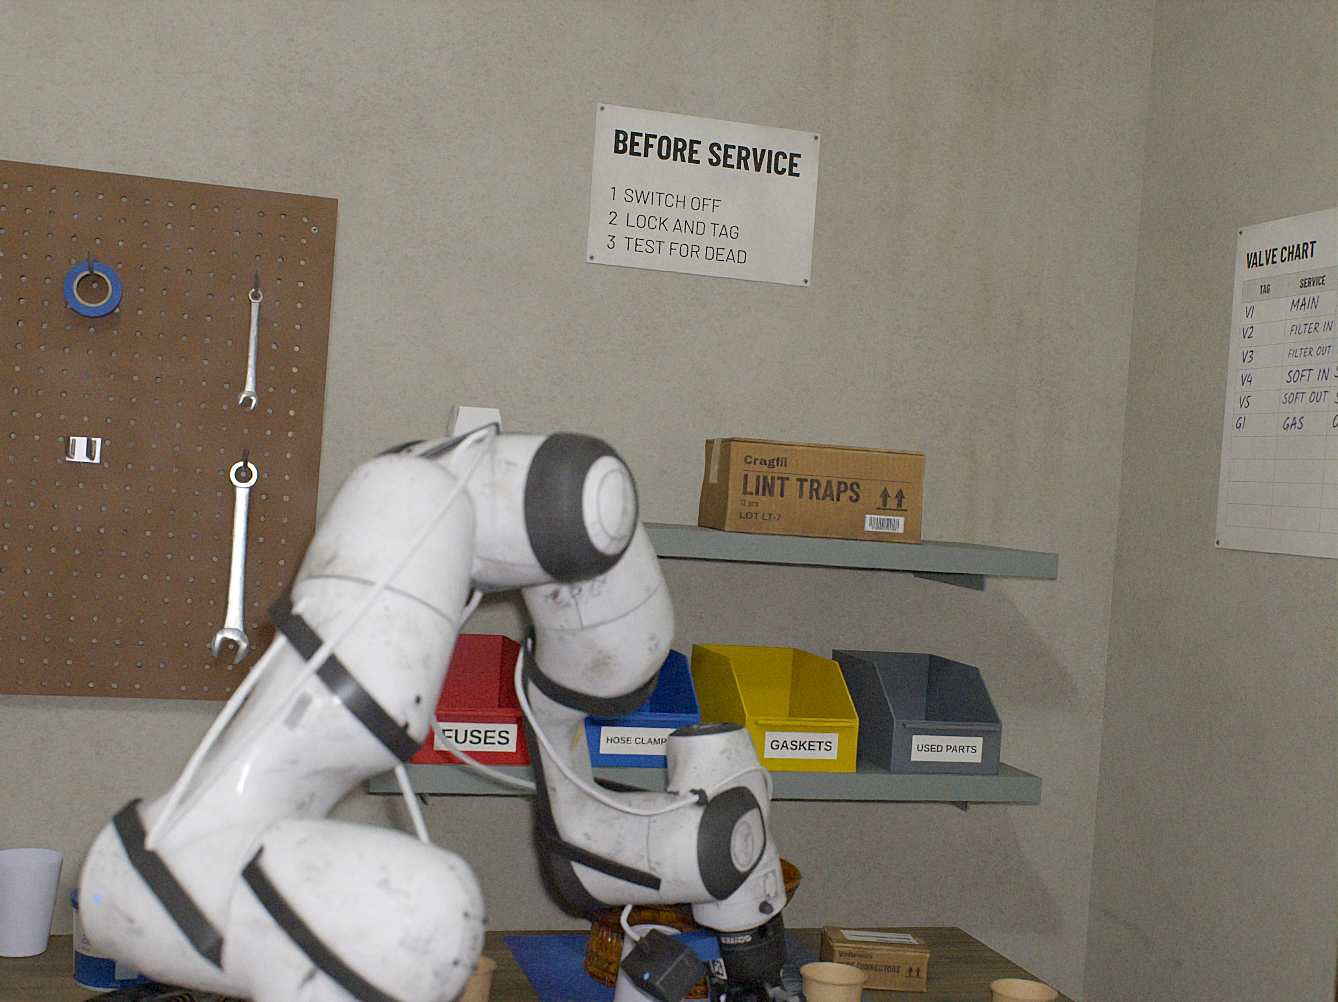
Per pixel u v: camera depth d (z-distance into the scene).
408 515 1.023
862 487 1.889
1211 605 2.011
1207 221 2.073
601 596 1.216
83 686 1.840
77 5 1.840
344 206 1.929
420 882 0.900
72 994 1.659
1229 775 1.954
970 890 2.185
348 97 1.927
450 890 0.910
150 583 1.857
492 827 2.000
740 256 2.066
